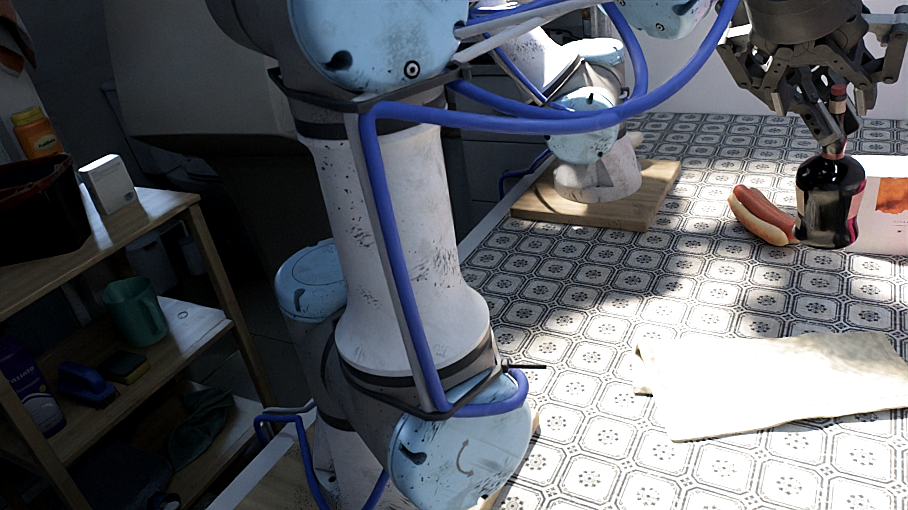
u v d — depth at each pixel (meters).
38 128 1.415
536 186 1.009
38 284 1.160
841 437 0.545
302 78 0.283
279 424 1.737
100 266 1.698
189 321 1.582
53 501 1.504
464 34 0.361
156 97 1.489
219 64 1.395
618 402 0.620
